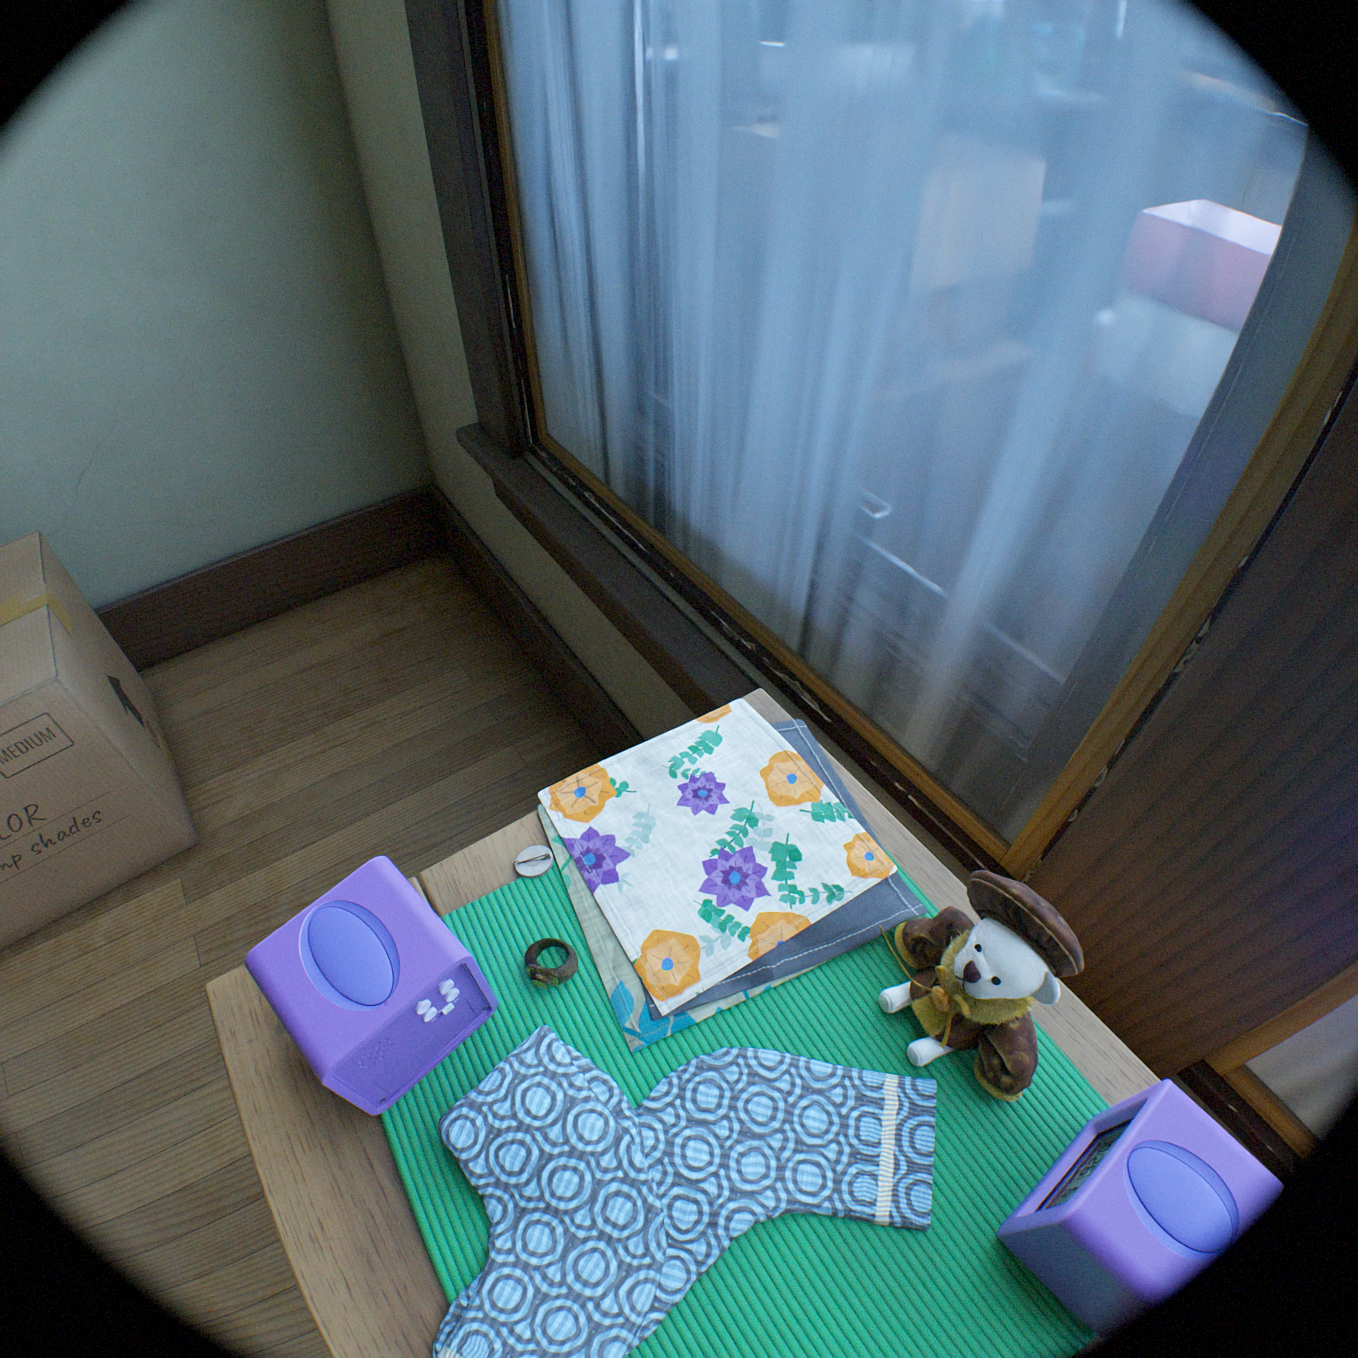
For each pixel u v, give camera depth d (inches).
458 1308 10.60
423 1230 11.60
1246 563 11.37
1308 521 9.35
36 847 36.70
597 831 17.21
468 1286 10.91
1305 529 9.42
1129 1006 16.14
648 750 19.10
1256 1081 15.27
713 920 15.60
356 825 45.23
